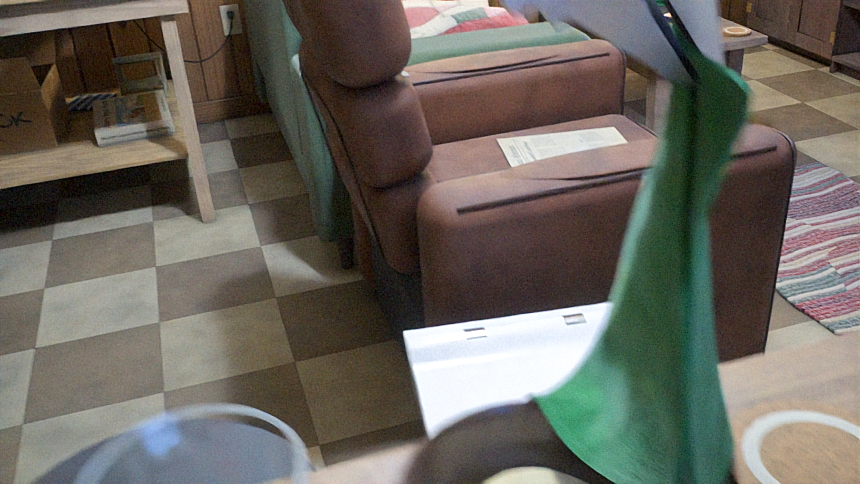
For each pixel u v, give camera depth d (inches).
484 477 15.69
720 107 10.57
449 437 15.31
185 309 89.79
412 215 60.69
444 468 15.26
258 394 76.79
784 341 79.08
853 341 19.66
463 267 57.13
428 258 57.97
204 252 100.33
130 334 86.32
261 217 107.38
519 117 81.98
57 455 71.32
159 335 85.87
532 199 56.85
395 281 74.63
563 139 77.63
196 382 78.84
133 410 75.85
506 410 15.69
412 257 62.33
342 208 89.13
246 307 89.44
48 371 81.66
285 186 115.00
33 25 90.24
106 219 109.43
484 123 81.15
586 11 10.01
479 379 48.63
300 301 89.85
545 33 89.15
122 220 108.91
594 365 16.23
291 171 119.19
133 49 129.58
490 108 80.62
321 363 80.26
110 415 75.44
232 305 89.94
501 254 57.54
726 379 18.75
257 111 139.24
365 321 85.91
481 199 56.25
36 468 70.10
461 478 15.51
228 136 132.15
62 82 128.69
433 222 56.15
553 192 57.14
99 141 107.81
